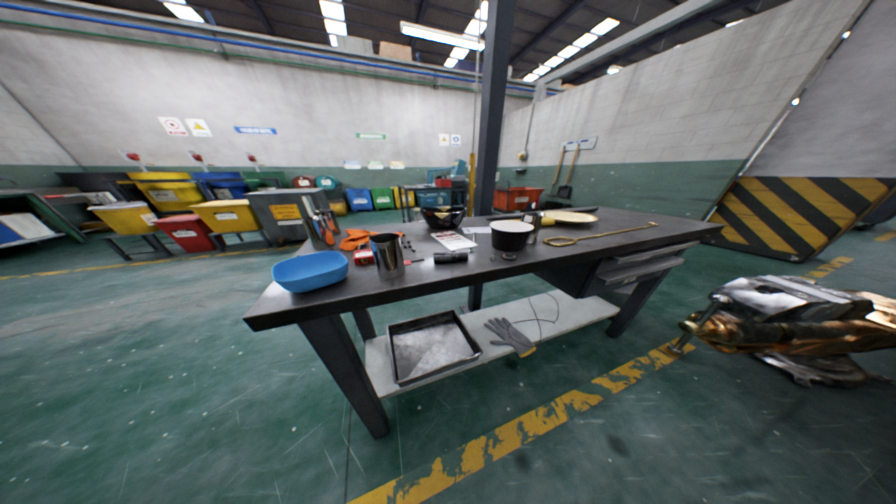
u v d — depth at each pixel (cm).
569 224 68.3
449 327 89.3
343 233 59.4
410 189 249.9
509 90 455.9
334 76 346.5
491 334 85.5
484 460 60.7
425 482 56.5
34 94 259.4
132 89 282.9
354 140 402.4
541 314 97.3
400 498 53.8
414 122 422.8
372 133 406.7
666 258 72.1
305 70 331.2
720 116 199.3
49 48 247.5
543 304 104.6
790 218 185.0
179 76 291.1
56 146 281.5
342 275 31.8
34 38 241.3
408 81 384.9
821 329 76.6
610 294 113.9
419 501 53.2
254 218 217.7
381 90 377.8
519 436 66.2
